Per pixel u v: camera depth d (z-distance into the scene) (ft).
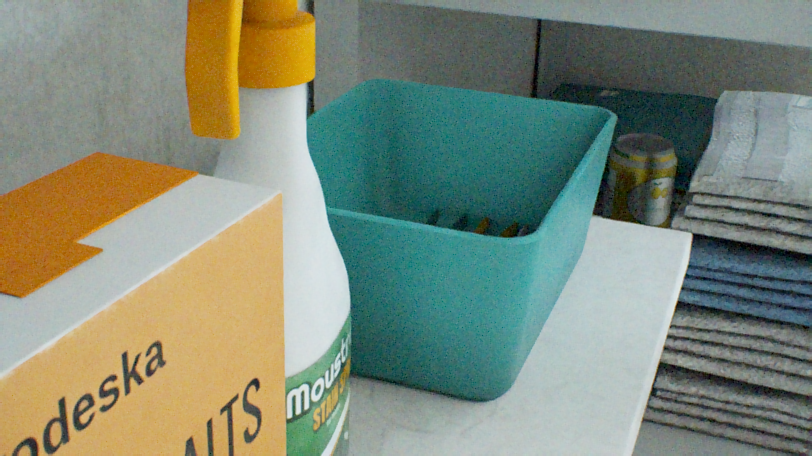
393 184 2.094
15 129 1.500
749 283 2.400
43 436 0.615
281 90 1.074
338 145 1.919
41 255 0.707
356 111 1.986
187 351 0.746
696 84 4.540
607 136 1.810
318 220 1.156
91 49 1.634
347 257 1.463
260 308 0.836
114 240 0.737
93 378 0.650
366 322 1.507
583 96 4.277
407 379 1.530
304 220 1.122
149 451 0.724
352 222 1.432
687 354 2.518
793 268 2.348
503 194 2.022
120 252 0.720
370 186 2.071
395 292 1.463
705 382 2.539
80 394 0.640
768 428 2.504
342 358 1.231
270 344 0.864
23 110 1.509
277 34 1.039
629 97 4.245
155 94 1.825
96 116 1.675
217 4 0.940
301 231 1.119
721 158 2.437
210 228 0.762
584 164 1.642
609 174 3.429
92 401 0.653
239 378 0.826
